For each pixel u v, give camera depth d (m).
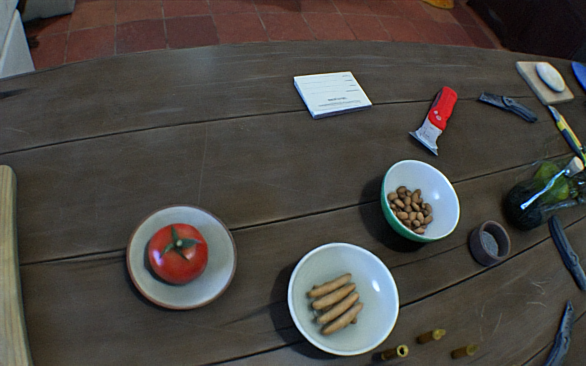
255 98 0.594
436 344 0.447
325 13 2.091
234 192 0.501
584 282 0.542
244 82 0.607
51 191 0.439
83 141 0.487
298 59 0.665
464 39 2.362
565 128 0.762
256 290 0.440
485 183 0.615
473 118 0.700
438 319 0.466
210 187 0.497
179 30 1.757
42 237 0.405
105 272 0.407
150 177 0.484
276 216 0.497
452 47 0.825
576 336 0.491
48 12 1.603
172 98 0.559
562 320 0.502
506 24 2.397
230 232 0.471
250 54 0.646
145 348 0.374
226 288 0.433
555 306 0.514
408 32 2.200
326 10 2.112
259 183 0.517
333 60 0.686
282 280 0.453
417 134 0.614
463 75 0.772
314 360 0.409
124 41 1.647
